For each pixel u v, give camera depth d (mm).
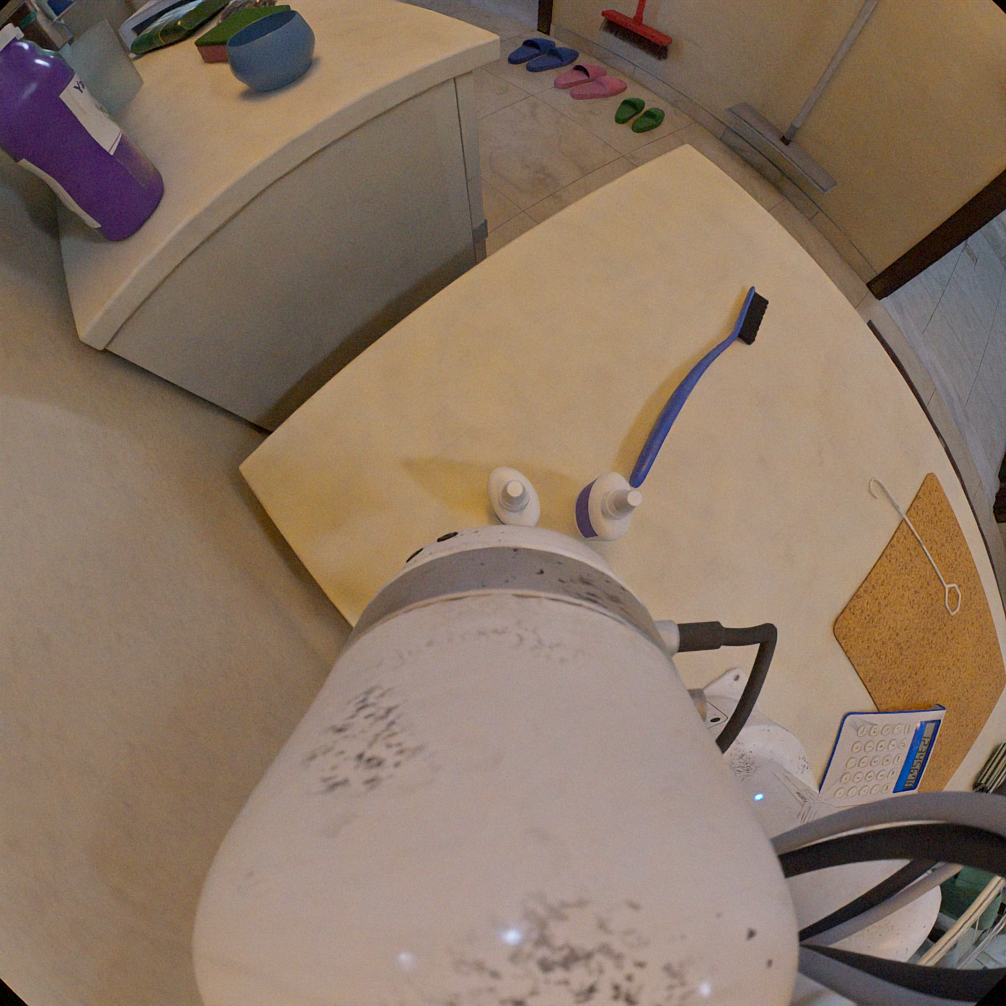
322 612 353
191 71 242
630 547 344
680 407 331
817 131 859
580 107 1222
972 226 591
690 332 359
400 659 64
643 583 341
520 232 1168
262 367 432
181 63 246
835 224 1092
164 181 222
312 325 440
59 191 140
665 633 125
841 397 353
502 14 1305
